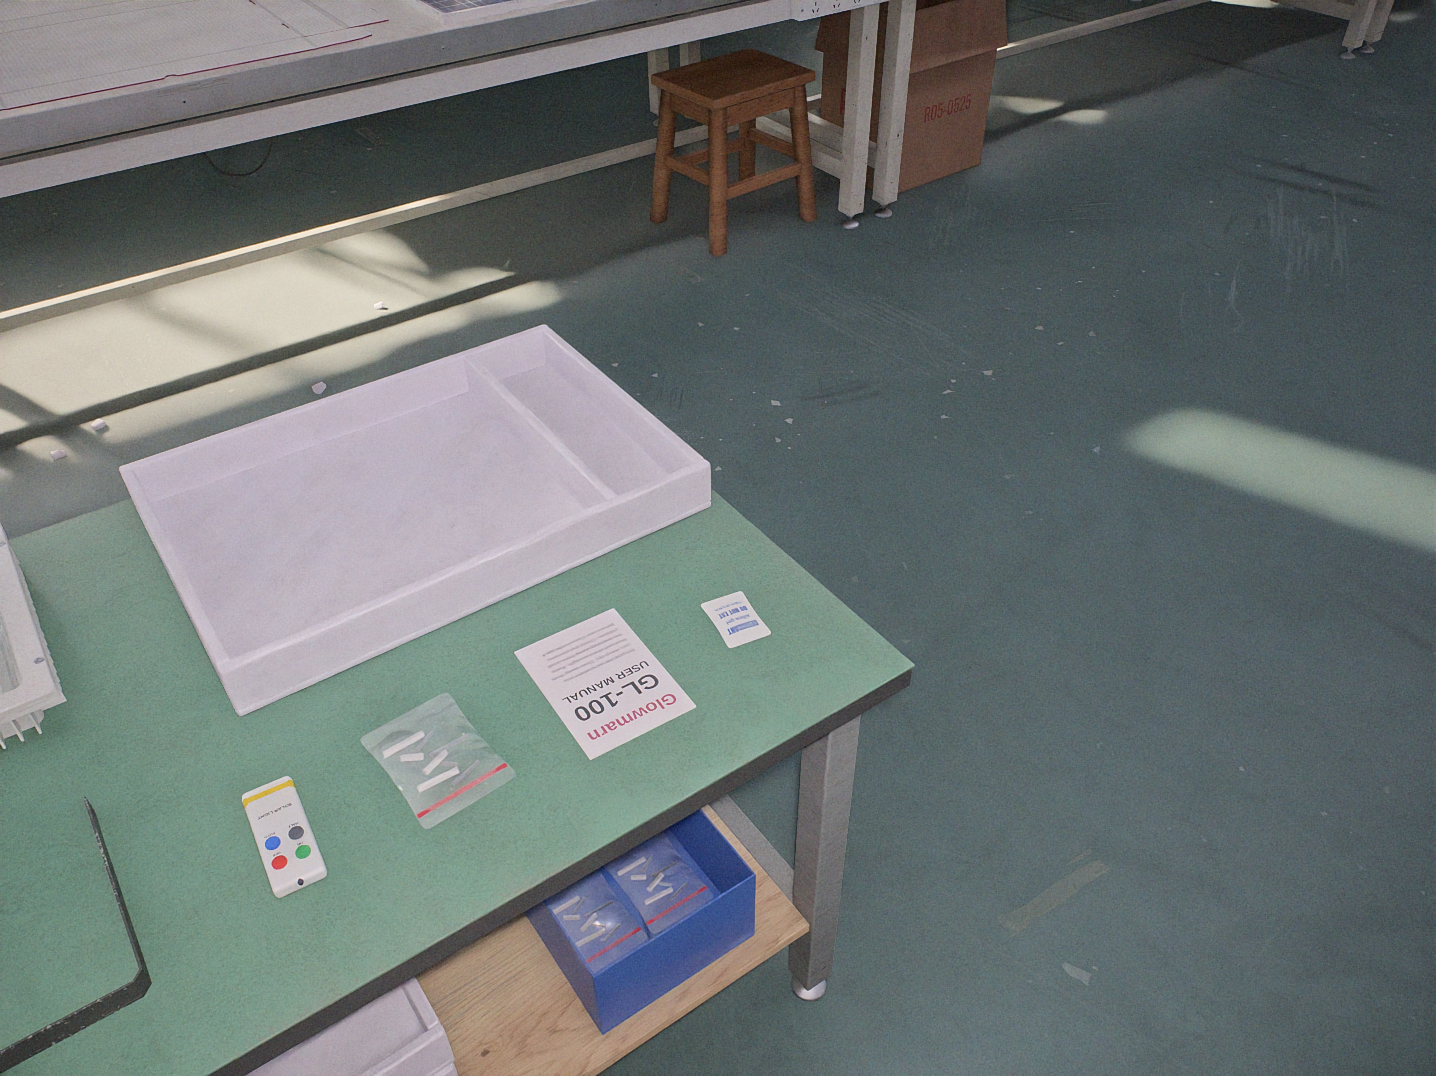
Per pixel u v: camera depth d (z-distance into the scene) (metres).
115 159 1.913
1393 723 1.724
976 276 2.856
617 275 2.885
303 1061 1.037
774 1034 1.365
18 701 0.932
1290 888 1.509
